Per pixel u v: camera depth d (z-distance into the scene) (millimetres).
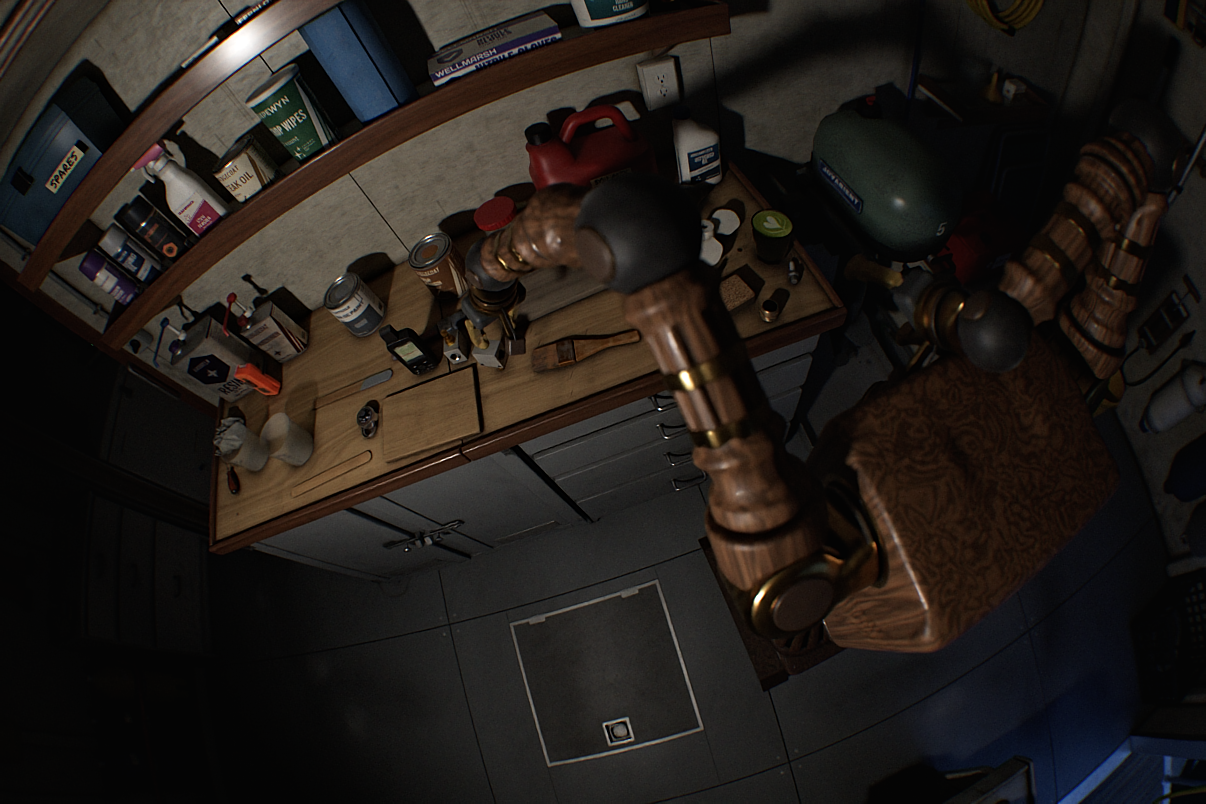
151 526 1864
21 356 1510
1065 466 292
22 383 1493
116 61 438
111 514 1625
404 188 1012
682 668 1481
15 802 593
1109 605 968
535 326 995
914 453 349
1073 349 334
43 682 1145
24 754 817
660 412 1082
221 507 1074
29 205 447
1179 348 690
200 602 2027
